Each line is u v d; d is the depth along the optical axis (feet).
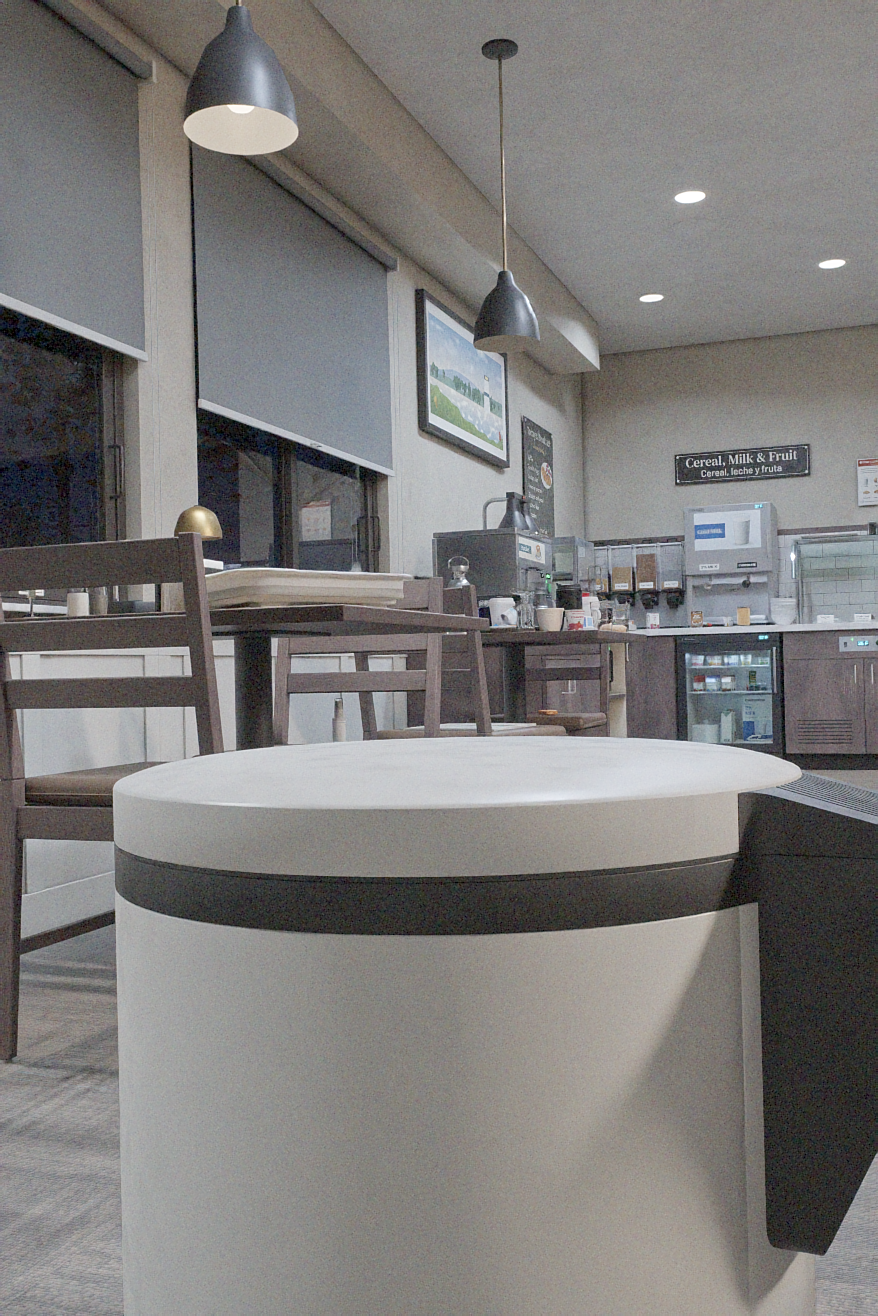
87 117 10.658
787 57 14.141
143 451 11.412
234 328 12.938
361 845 1.367
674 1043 1.413
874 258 21.281
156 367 11.649
